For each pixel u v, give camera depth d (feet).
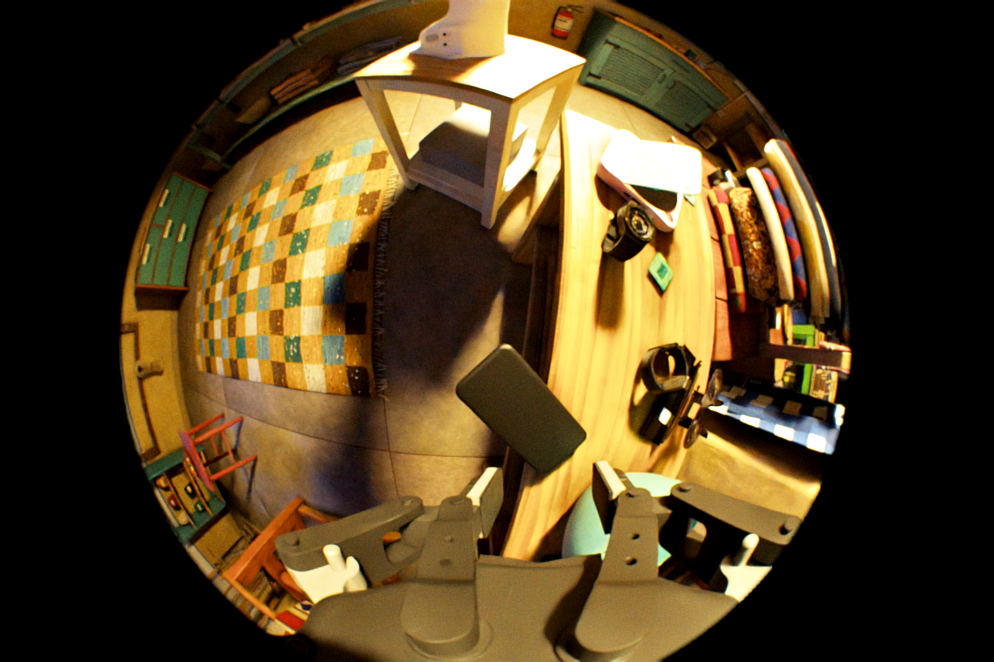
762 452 0.477
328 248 2.356
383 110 1.011
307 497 2.584
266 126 1.871
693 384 0.733
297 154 2.165
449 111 2.300
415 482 2.637
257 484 2.516
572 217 0.703
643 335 0.745
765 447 0.487
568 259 0.716
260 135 1.895
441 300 2.507
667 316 0.747
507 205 2.466
